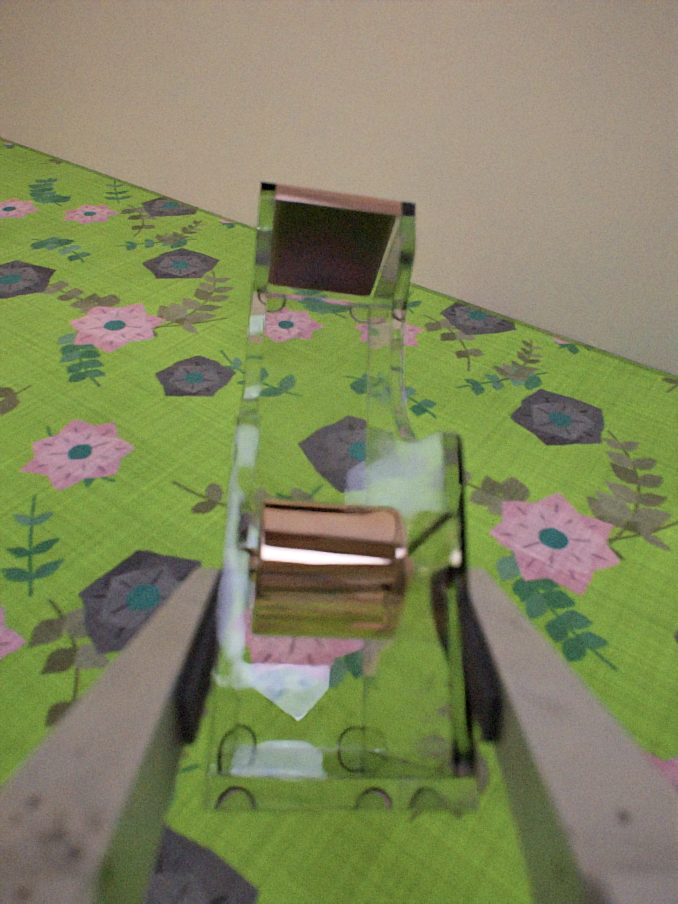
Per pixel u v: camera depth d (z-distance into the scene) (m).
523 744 0.073
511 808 0.078
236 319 0.436
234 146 0.517
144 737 0.071
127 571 0.277
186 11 0.478
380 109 0.432
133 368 0.388
